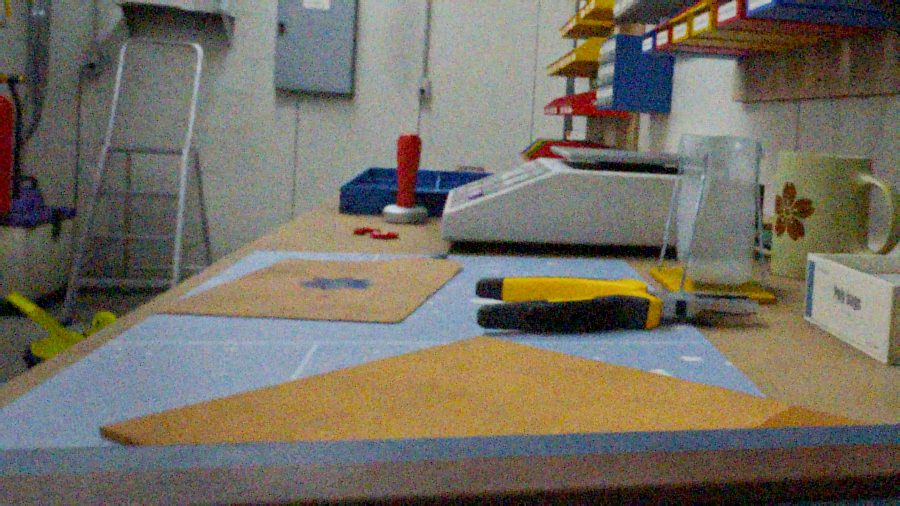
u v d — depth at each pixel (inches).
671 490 6.78
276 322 21.20
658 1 82.31
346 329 20.99
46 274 158.65
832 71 49.11
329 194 186.07
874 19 38.83
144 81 175.52
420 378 17.07
